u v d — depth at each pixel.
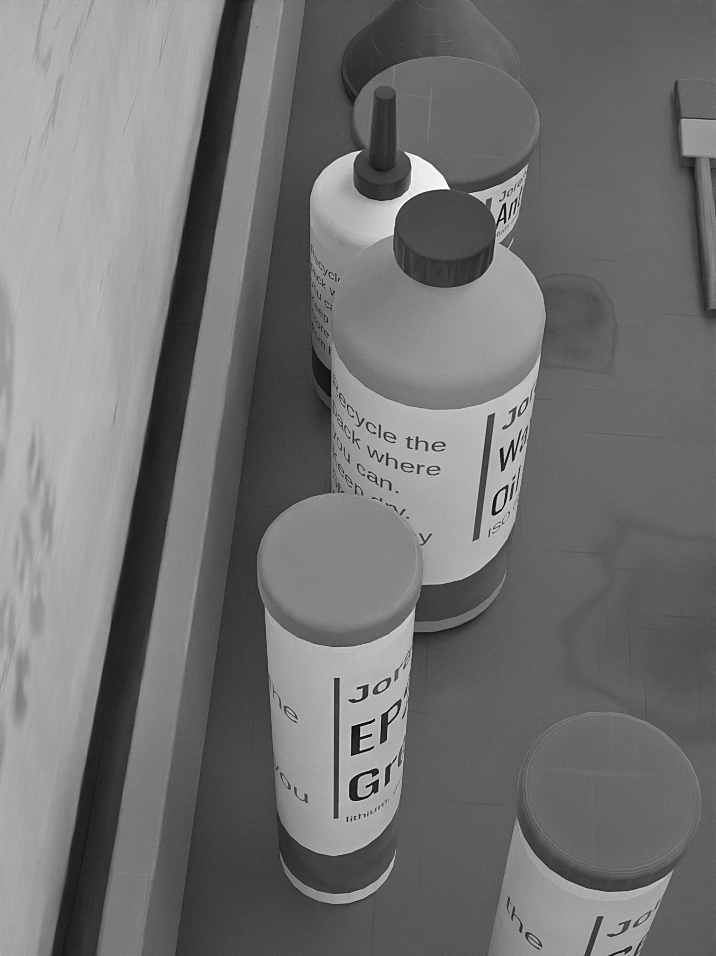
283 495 0.875
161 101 0.811
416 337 0.668
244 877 0.749
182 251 0.914
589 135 1.044
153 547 0.876
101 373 0.699
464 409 0.682
